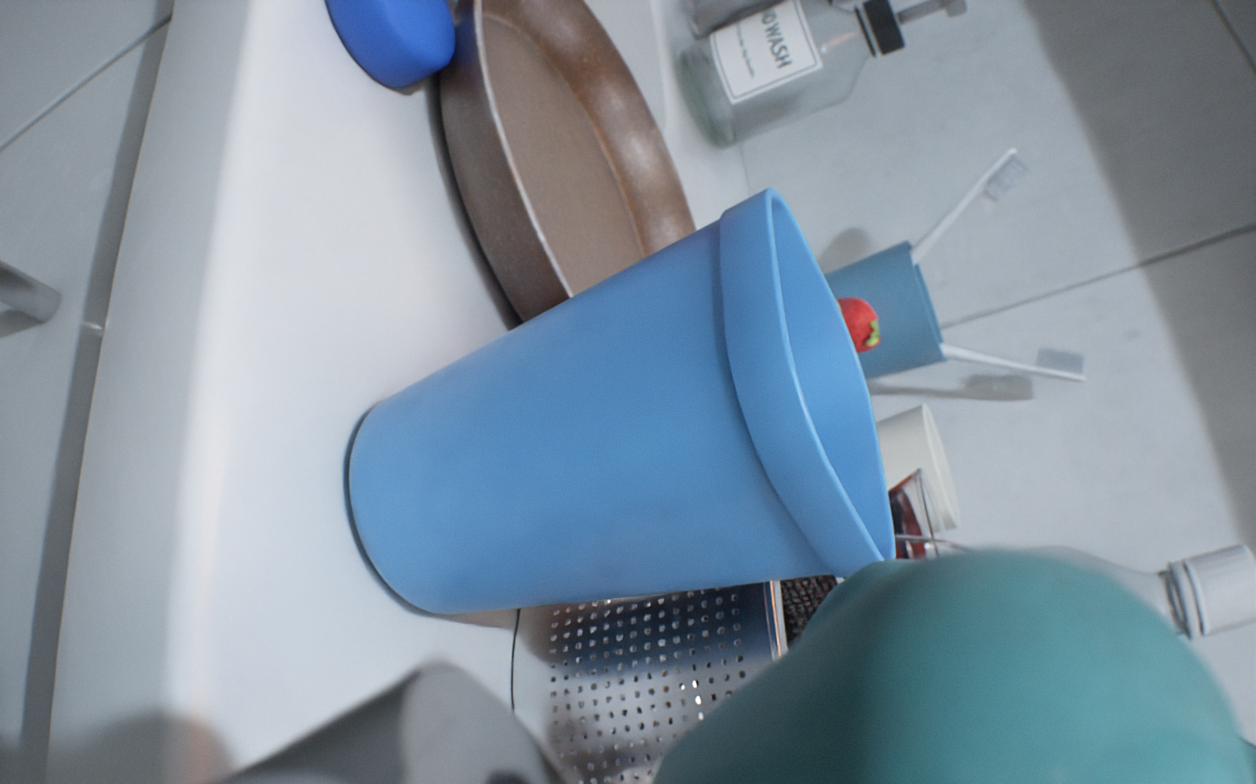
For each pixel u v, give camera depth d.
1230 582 0.389
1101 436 0.518
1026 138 0.605
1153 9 0.586
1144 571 0.482
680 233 0.413
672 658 0.216
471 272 0.279
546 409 0.172
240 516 0.173
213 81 0.216
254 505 0.177
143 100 0.266
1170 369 0.509
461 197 0.287
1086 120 0.586
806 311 0.206
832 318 0.207
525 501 0.174
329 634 0.185
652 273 0.177
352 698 0.185
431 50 0.256
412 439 0.191
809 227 0.667
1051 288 0.563
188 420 0.173
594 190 0.379
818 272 0.199
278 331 0.197
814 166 0.683
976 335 0.578
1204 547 0.469
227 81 0.212
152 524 0.167
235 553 0.170
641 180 0.411
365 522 0.195
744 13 0.664
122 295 0.201
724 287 0.161
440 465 0.184
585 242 0.353
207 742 0.151
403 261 0.248
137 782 0.146
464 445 0.181
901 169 0.645
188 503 0.166
